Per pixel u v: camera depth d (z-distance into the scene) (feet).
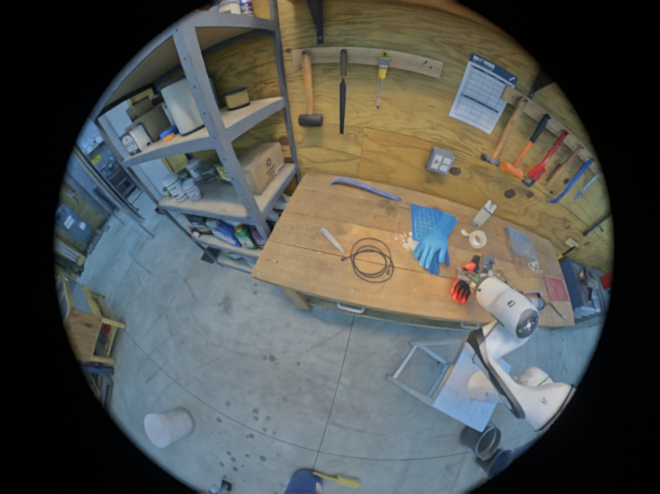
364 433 2.838
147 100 1.101
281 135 2.465
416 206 2.587
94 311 2.490
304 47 1.210
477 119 1.425
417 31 0.805
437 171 2.206
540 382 0.619
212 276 5.105
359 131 2.179
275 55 1.299
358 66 1.363
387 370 3.750
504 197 2.185
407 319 3.861
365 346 4.116
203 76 0.676
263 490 1.627
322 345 4.140
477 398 1.365
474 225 2.422
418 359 3.844
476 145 1.735
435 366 3.688
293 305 4.706
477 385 1.470
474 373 1.690
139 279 4.843
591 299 1.377
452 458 2.007
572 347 2.720
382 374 3.700
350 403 3.315
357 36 1.024
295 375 3.698
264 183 2.436
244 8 0.541
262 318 4.476
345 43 1.124
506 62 0.642
